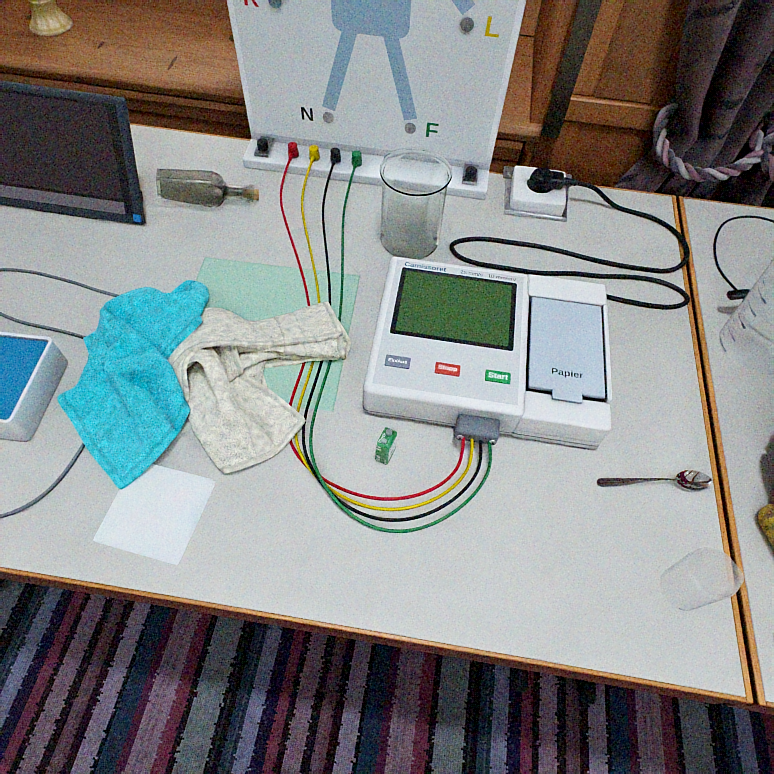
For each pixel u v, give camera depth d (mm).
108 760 1154
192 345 717
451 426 730
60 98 793
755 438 737
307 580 626
